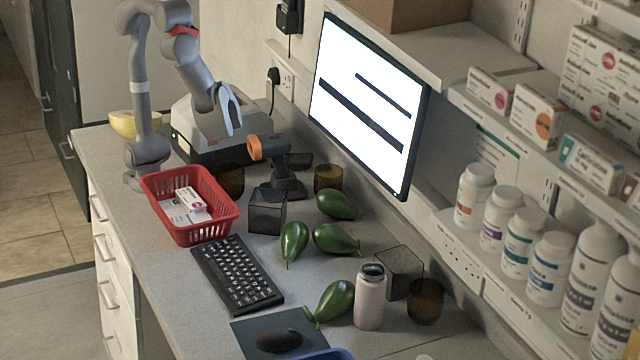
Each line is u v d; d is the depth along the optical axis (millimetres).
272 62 2629
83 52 3233
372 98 1921
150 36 3323
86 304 3306
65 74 3422
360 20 1733
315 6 2425
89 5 3157
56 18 3368
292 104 2675
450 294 2012
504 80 1526
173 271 2038
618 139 1350
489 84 1419
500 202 1476
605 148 1334
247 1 2885
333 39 2033
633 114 1312
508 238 1447
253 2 2839
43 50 3844
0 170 4078
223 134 2051
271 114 2740
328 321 1919
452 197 1966
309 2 2455
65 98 3557
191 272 2039
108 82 3337
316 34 2452
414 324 1927
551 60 1579
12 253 3547
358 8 1756
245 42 2973
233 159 2412
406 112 1816
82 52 3231
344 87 2016
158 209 2124
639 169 1284
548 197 1639
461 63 1578
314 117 2154
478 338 1900
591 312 1317
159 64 3397
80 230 3709
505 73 1567
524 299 1422
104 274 2732
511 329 1840
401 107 1829
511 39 1671
